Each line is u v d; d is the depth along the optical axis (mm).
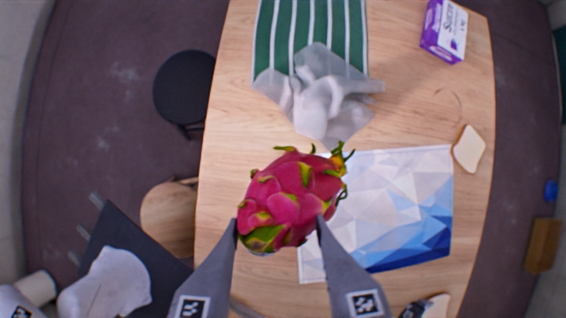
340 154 237
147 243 539
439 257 572
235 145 567
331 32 567
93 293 358
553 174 1344
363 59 568
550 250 1267
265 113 567
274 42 566
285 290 569
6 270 1041
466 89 573
